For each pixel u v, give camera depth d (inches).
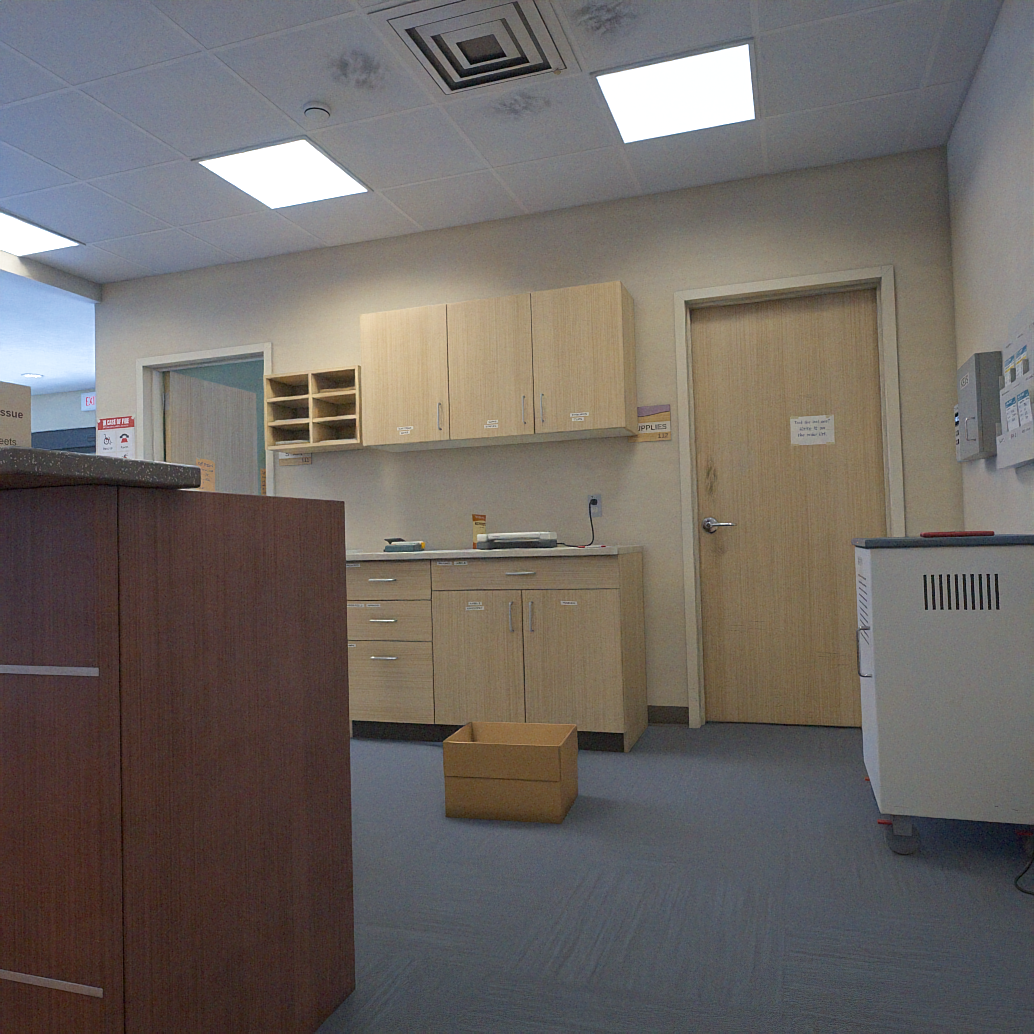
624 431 156.42
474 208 167.85
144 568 48.00
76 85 119.44
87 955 44.40
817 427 156.45
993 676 89.16
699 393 163.80
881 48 116.22
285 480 189.35
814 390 156.81
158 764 48.46
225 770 54.07
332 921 65.55
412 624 151.89
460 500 175.08
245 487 236.45
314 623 64.74
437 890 87.57
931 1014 62.62
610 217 165.79
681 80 122.29
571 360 154.12
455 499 175.46
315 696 64.48
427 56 114.40
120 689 46.06
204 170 147.40
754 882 87.24
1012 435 102.46
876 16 108.94
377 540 181.31
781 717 157.46
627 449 163.65
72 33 107.56
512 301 158.19
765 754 137.59
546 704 143.22
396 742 153.42
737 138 141.42
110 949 44.61
